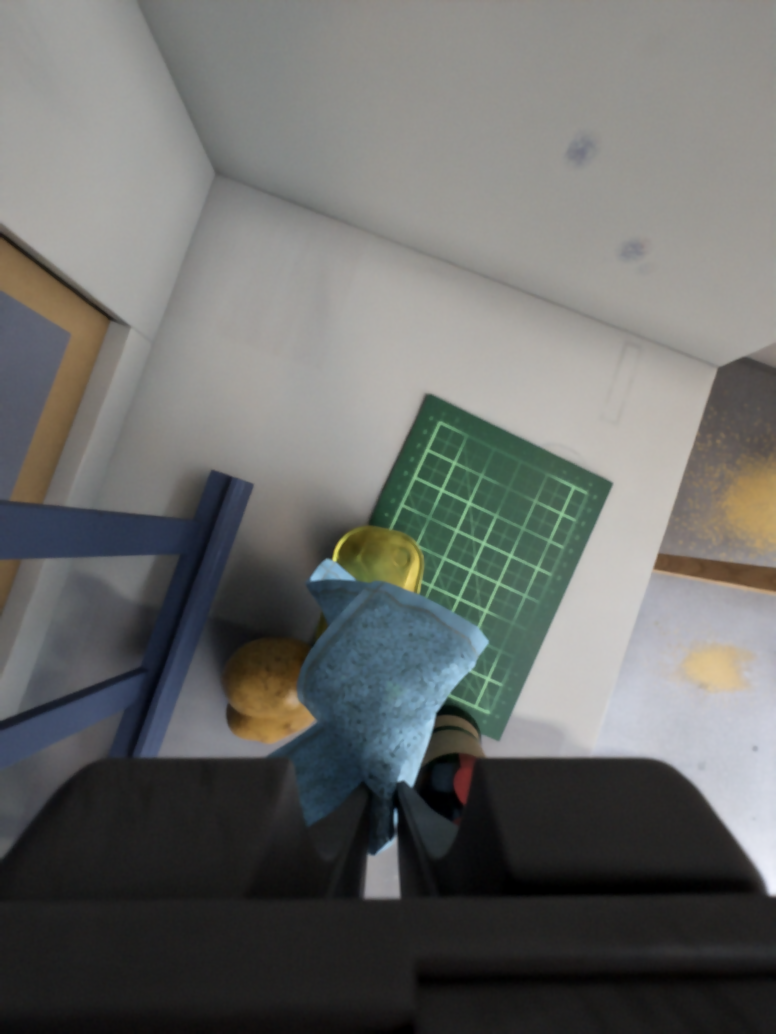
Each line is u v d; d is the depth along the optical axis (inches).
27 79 7.42
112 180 9.80
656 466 14.29
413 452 13.62
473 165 10.07
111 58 8.78
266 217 13.53
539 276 13.04
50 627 12.97
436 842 2.98
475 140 9.44
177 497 13.26
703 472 51.70
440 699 5.28
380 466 13.68
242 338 13.44
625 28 6.75
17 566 11.71
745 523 51.97
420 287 13.83
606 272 11.96
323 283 13.62
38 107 7.75
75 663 13.01
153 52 9.71
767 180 8.22
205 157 12.67
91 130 8.89
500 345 13.98
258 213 13.51
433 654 5.63
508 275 13.48
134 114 9.78
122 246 10.75
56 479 11.90
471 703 13.66
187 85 10.57
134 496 13.17
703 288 11.35
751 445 52.14
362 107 9.58
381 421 13.70
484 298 13.96
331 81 9.23
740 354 13.43
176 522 10.56
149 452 13.22
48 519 7.27
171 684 11.32
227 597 13.32
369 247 13.73
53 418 11.20
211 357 13.37
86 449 11.97
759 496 52.13
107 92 8.95
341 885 2.61
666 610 51.21
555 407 14.08
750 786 51.67
